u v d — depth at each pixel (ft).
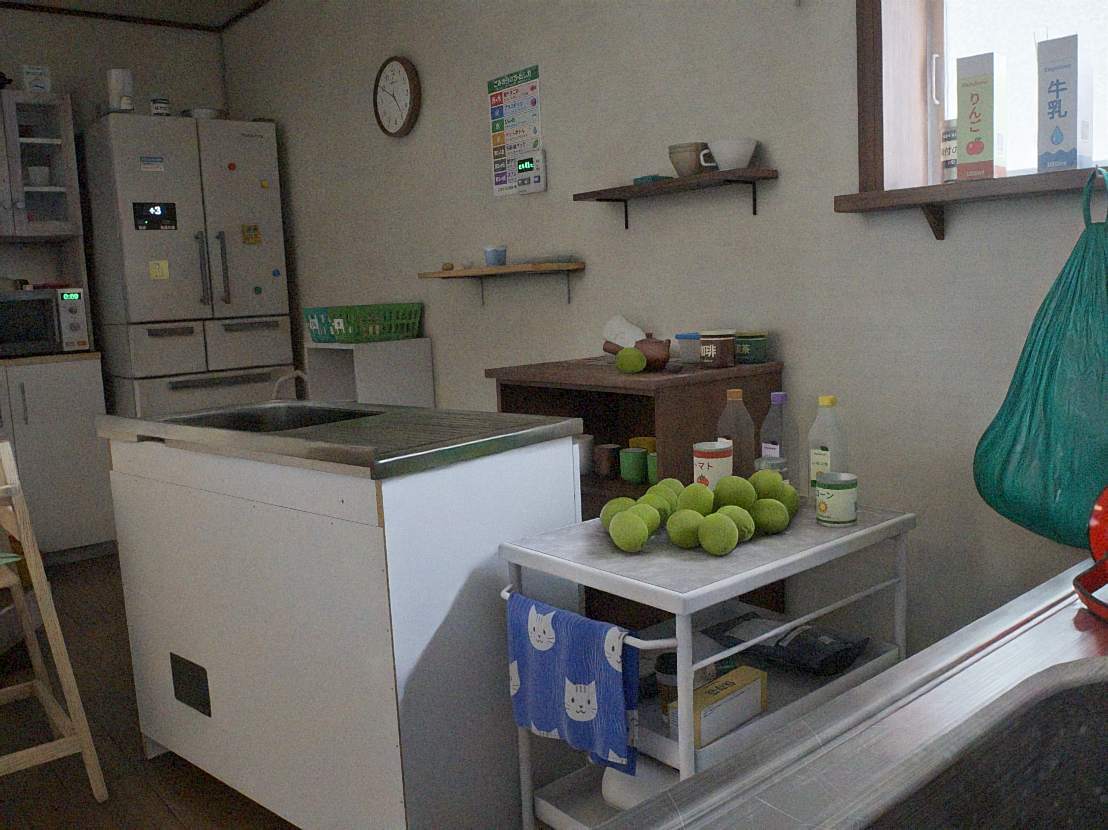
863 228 6.726
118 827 6.231
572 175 9.024
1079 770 1.733
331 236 12.921
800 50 6.934
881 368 6.755
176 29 14.573
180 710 6.650
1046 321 5.267
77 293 12.680
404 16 10.901
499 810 5.559
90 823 6.289
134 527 6.736
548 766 5.879
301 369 14.164
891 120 6.515
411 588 4.952
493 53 9.719
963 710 1.594
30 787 6.798
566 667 4.705
